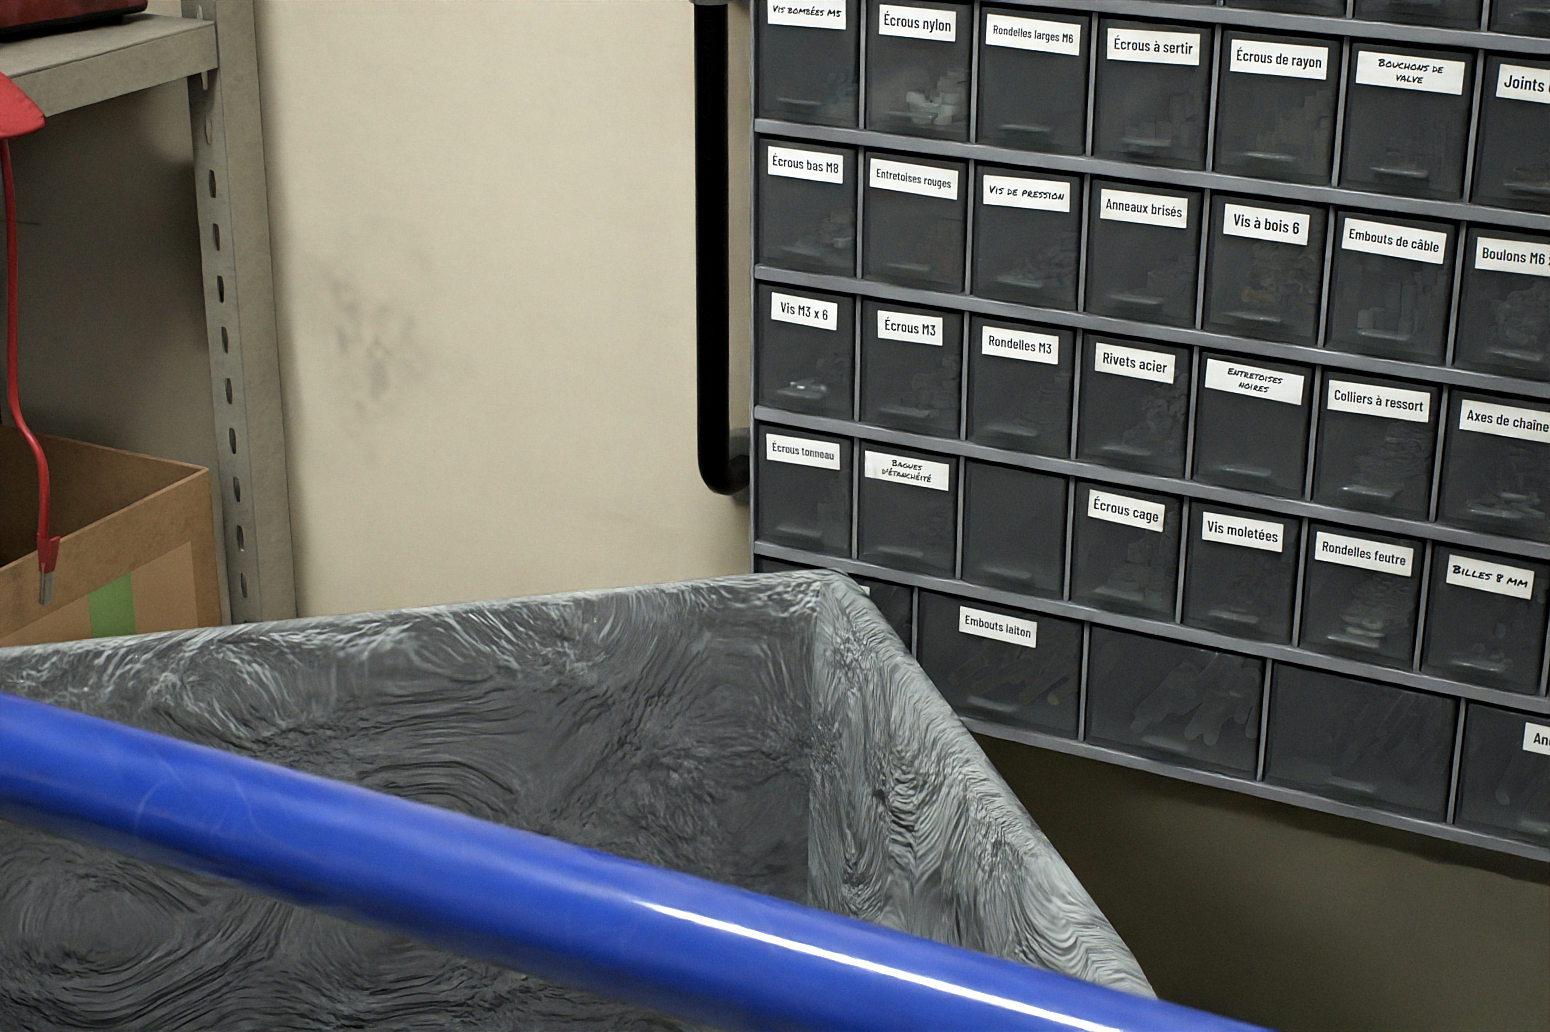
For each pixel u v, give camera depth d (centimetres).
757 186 147.5
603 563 182.6
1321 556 138.5
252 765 55.3
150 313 194.8
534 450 182.1
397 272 182.5
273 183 185.1
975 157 140.0
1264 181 132.9
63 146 193.2
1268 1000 169.1
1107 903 172.4
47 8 167.2
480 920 51.5
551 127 172.4
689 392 174.4
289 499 194.5
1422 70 127.3
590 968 50.6
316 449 191.5
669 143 168.6
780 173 146.1
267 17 180.4
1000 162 139.5
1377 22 127.5
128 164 190.8
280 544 190.5
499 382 181.6
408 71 176.3
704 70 158.6
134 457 187.4
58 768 56.3
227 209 178.7
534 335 178.8
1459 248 129.7
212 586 187.4
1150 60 133.7
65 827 56.6
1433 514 135.0
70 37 168.2
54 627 172.7
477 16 172.2
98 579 175.9
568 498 182.1
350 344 186.7
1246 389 137.3
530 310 178.2
